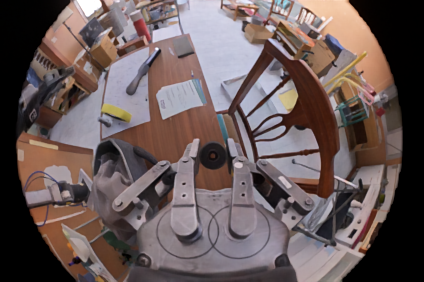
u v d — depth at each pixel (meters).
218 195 0.067
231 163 0.106
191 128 0.358
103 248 0.537
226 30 1.446
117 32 1.352
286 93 1.236
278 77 1.283
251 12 1.567
